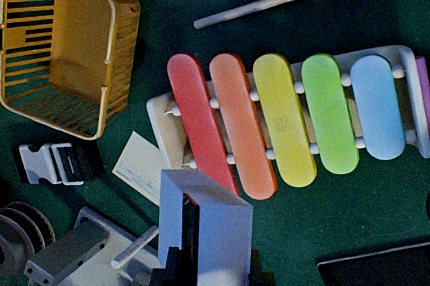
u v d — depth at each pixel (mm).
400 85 498
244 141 542
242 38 567
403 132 474
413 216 560
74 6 633
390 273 584
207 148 561
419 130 457
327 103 494
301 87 499
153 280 257
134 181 693
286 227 626
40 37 673
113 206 724
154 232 692
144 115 651
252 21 556
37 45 680
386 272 586
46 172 712
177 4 583
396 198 560
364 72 470
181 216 285
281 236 633
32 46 683
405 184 551
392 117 473
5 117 747
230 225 249
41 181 725
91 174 682
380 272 589
